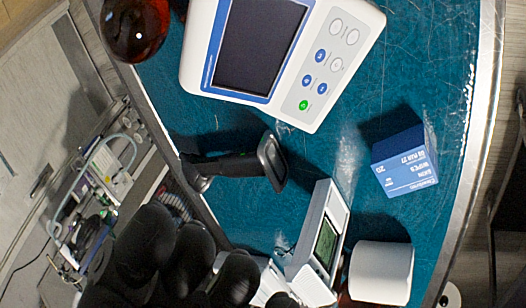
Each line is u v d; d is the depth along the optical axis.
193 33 0.217
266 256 0.616
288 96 0.272
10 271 1.444
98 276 0.059
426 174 0.252
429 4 0.184
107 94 2.413
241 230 0.587
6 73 1.489
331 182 0.363
